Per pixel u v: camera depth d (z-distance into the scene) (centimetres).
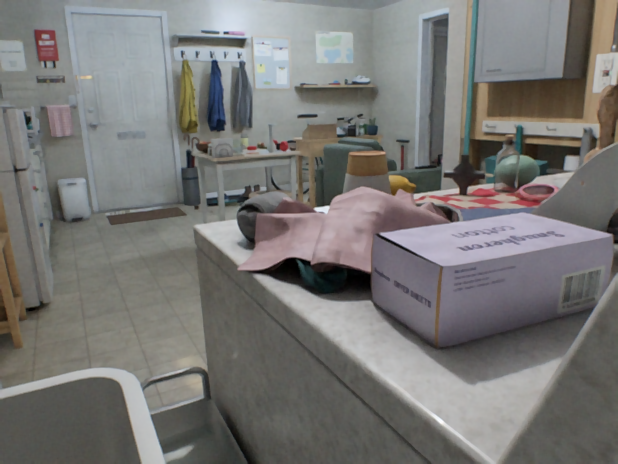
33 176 274.7
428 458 24.9
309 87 587.5
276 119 580.3
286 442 44.7
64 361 206.1
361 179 63.2
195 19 507.6
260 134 574.9
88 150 486.0
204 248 61.7
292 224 51.7
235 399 59.5
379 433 29.0
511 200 76.6
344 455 33.9
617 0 132.9
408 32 556.7
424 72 549.3
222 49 527.1
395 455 27.8
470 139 195.9
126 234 416.4
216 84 518.0
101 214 499.8
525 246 33.1
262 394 49.1
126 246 379.7
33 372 197.6
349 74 614.6
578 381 16.3
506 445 22.1
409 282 32.9
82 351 214.6
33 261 252.4
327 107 610.4
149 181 524.2
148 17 484.8
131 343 221.3
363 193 49.5
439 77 648.1
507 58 158.0
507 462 19.9
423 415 24.9
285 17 555.4
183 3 497.9
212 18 515.8
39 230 253.8
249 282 47.2
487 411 24.7
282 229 51.8
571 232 36.3
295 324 38.3
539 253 32.4
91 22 461.0
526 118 168.4
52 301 272.3
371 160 62.7
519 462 19.3
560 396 17.1
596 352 15.6
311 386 37.3
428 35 539.8
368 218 46.7
